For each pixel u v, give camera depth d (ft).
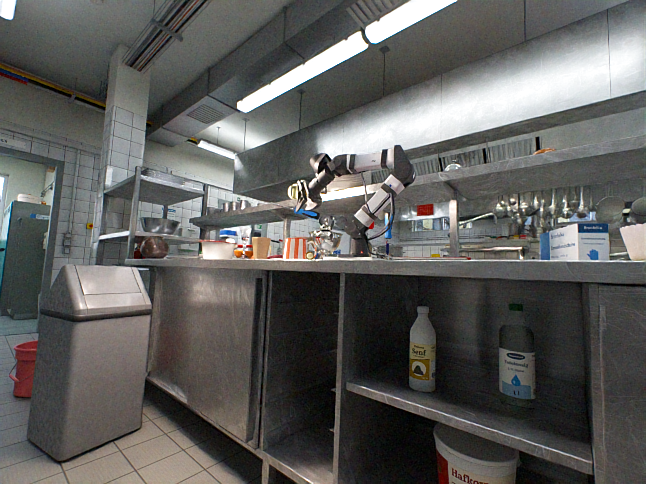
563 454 1.932
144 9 8.531
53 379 4.400
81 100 12.304
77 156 12.609
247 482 3.931
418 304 4.537
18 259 14.121
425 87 8.345
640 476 1.616
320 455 3.616
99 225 9.224
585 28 6.169
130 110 10.050
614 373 1.715
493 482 2.592
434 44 9.371
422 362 2.881
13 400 5.958
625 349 1.695
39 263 14.674
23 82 11.189
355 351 3.215
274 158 12.418
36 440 4.477
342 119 10.209
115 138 9.702
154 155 15.027
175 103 12.636
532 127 9.751
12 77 10.952
